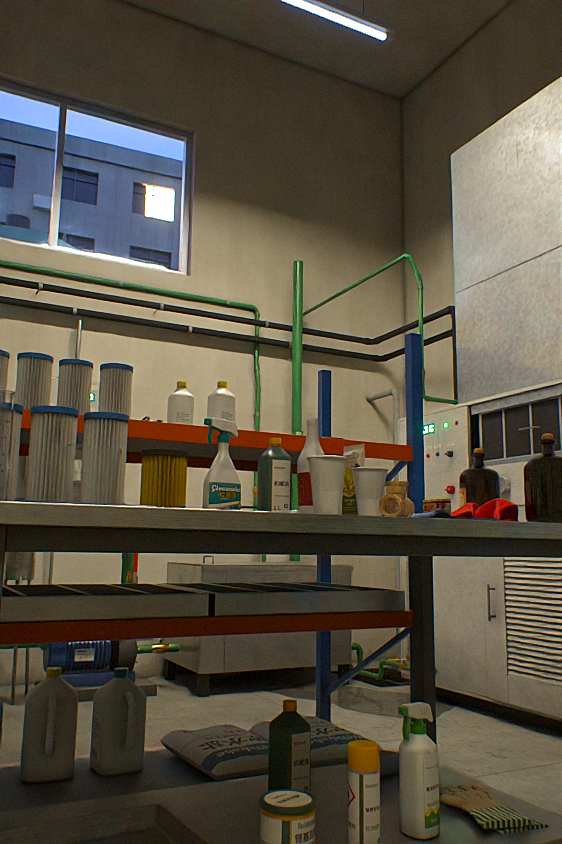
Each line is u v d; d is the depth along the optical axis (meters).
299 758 1.641
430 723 2.095
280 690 4.018
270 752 1.669
